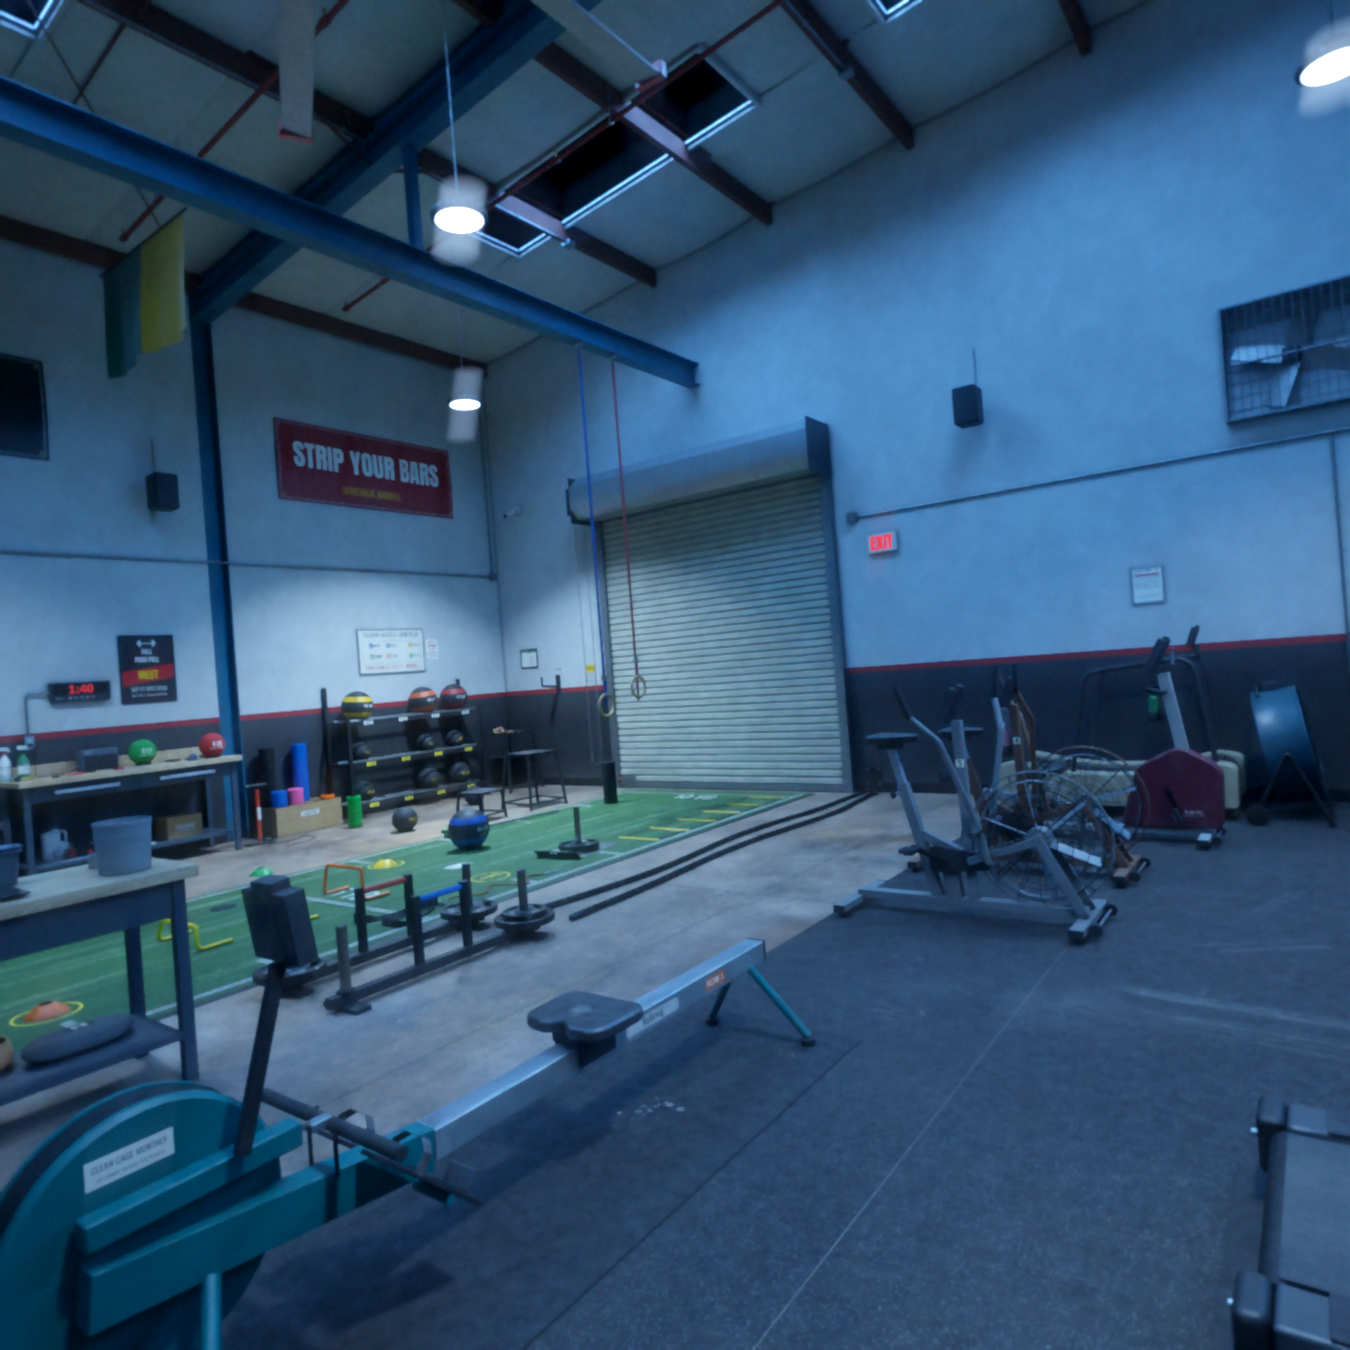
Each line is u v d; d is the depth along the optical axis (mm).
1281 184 6724
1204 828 5679
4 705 7488
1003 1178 2295
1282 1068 2750
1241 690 7010
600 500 10268
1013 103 7851
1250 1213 2076
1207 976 3524
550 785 11605
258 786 8689
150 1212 1580
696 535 10022
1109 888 4860
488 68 6282
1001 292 7978
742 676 9734
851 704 9023
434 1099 2984
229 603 9119
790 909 4935
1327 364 6509
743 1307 1907
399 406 10966
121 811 8154
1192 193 7070
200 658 8820
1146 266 7284
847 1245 2081
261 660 9325
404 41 6403
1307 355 6709
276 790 9183
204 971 4600
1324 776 6483
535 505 11597
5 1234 1473
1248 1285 1562
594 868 6356
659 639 10414
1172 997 3348
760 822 7710
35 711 7665
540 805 9818
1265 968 3559
